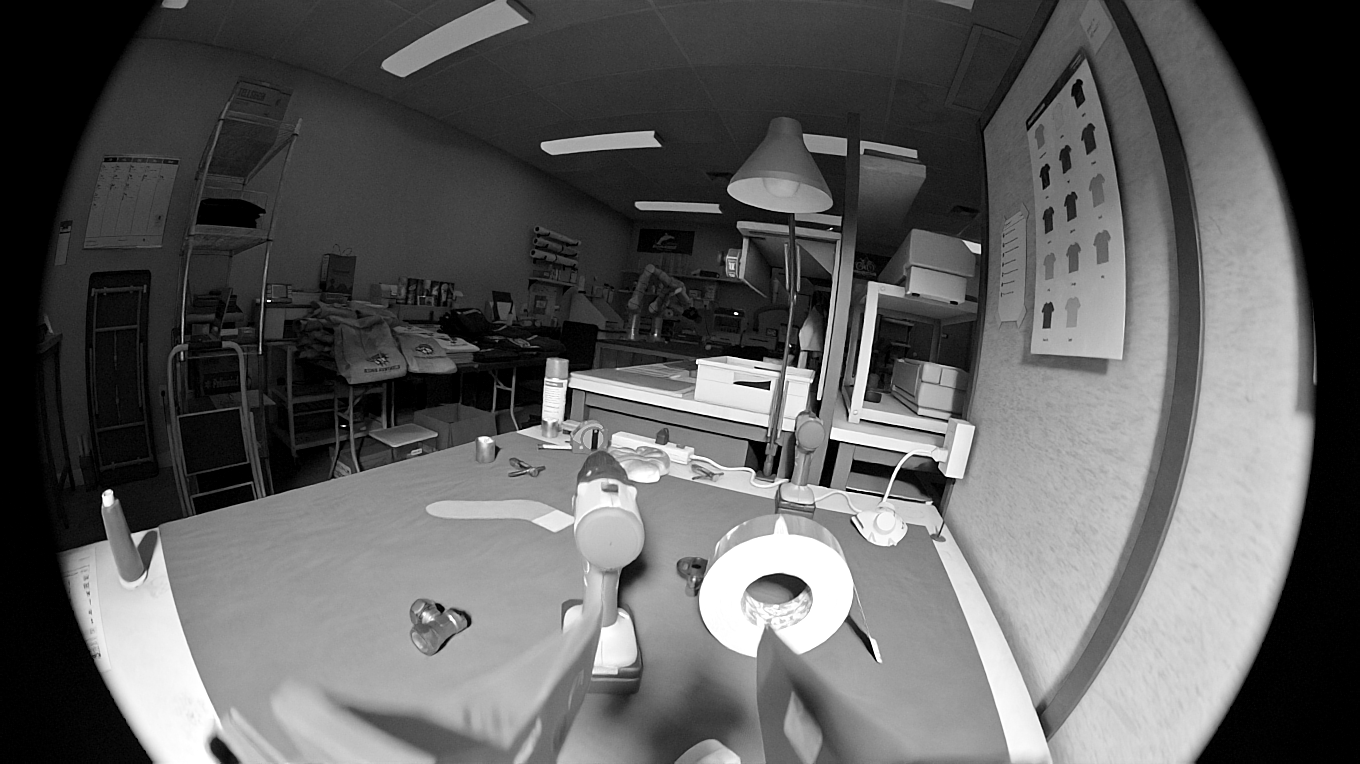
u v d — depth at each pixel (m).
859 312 1.711
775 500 0.894
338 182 2.253
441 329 3.008
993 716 0.256
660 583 0.548
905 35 1.380
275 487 1.620
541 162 4.273
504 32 1.777
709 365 1.170
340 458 1.935
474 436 2.840
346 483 0.609
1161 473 0.183
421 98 2.490
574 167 4.423
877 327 3.350
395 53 1.757
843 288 1.023
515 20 1.598
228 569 0.268
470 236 3.788
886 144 2.672
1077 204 0.361
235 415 0.993
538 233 4.767
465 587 0.449
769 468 1.045
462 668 0.317
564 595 0.484
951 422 0.830
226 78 0.933
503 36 1.819
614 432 1.356
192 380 1.143
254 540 0.348
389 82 2.120
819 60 1.855
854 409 1.159
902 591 0.546
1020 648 0.355
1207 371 0.130
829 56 1.788
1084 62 0.234
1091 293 0.347
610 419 1.357
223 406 0.999
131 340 0.796
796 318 6.232
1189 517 0.129
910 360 1.431
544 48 2.003
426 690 0.271
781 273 1.804
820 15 1.446
